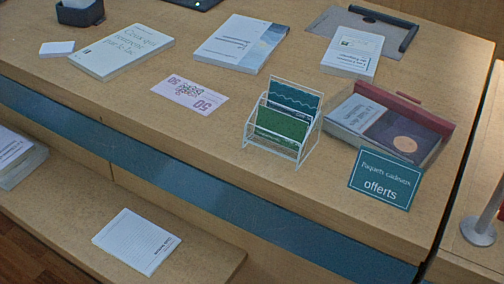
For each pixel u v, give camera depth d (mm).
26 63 962
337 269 807
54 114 1024
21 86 1038
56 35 1055
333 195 712
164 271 888
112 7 1167
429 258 755
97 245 922
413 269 711
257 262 935
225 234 937
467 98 923
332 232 760
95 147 1004
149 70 949
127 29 1049
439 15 2212
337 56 977
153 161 914
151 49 982
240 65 947
